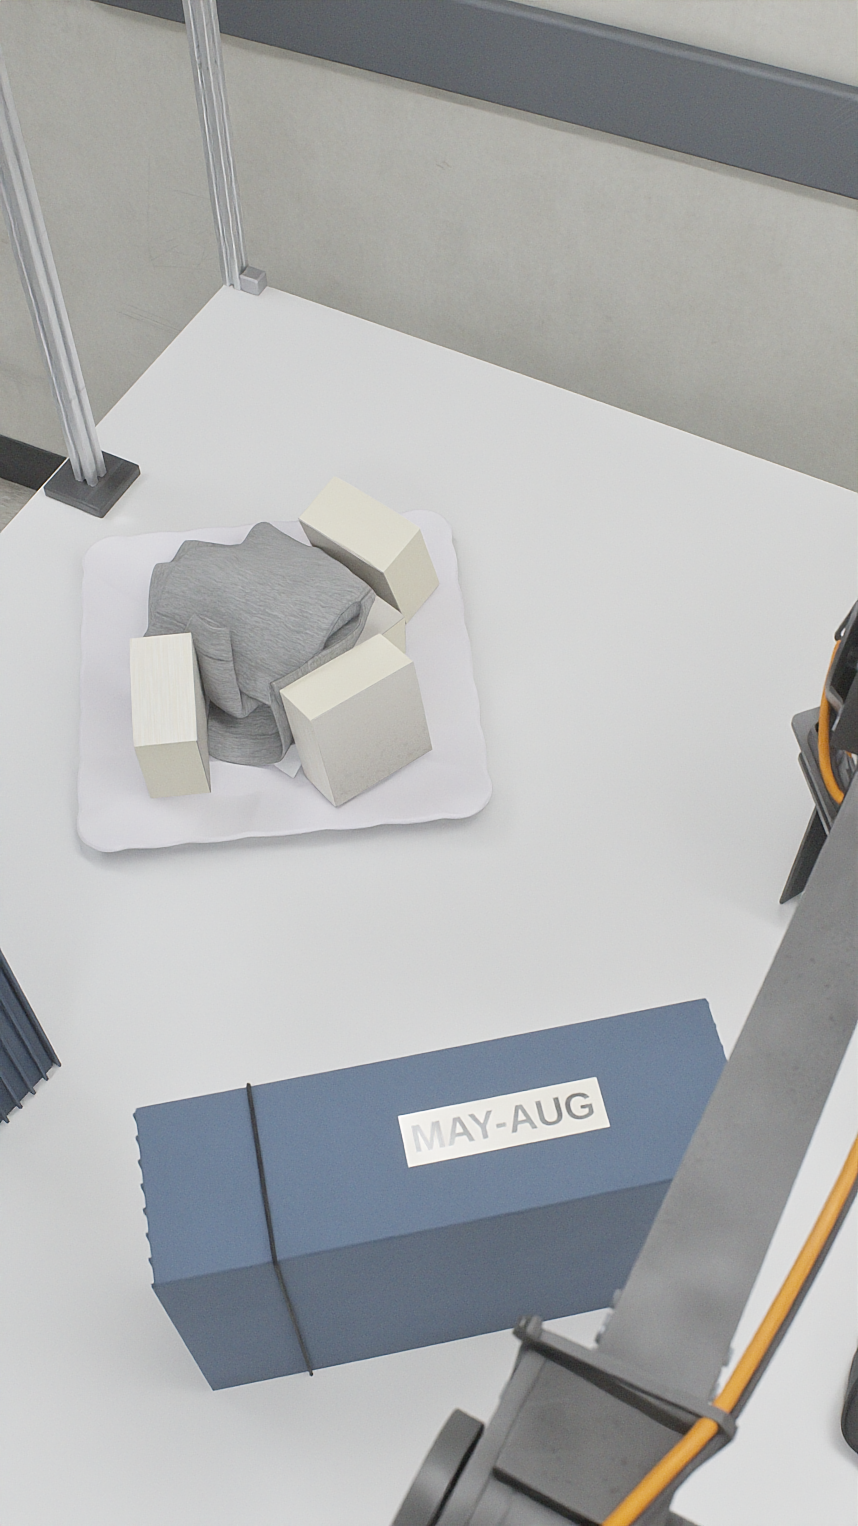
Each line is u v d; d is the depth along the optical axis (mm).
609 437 1346
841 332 1508
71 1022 1045
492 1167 743
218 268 1817
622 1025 783
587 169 1489
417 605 1220
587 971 1062
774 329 1541
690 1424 390
